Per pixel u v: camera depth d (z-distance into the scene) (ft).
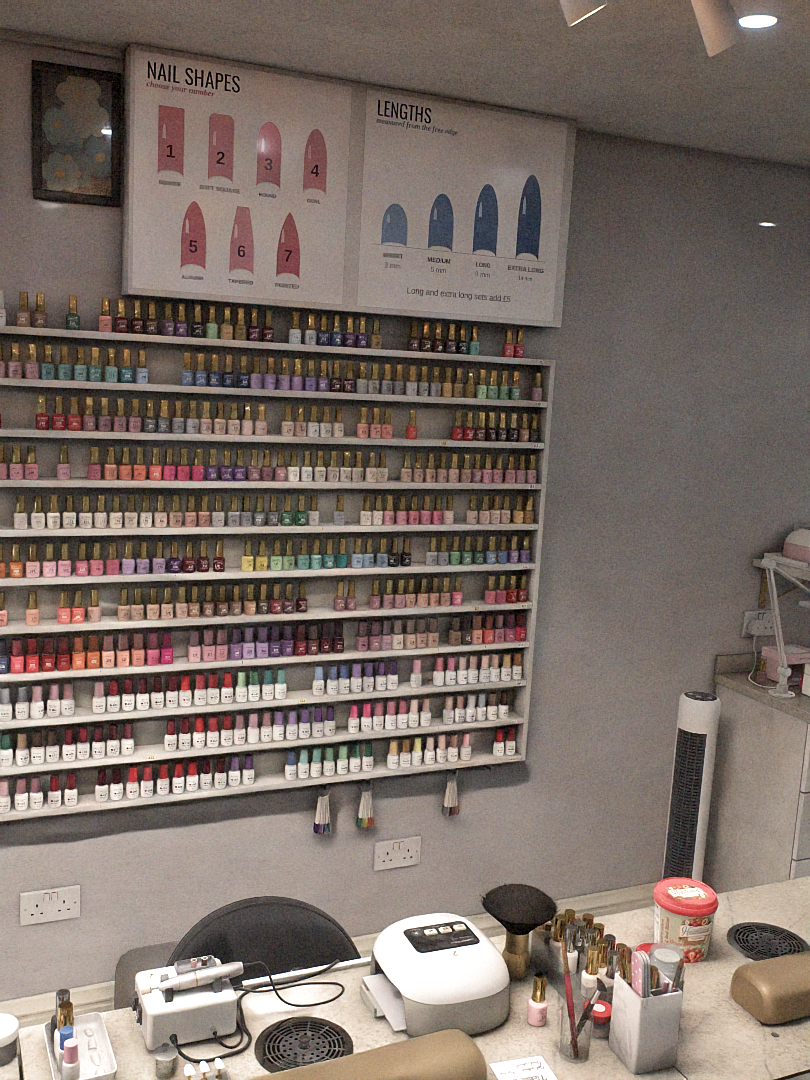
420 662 9.752
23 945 8.868
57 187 7.968
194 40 7.632
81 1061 5.009
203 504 8.674
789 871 10.519
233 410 8.632
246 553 8.890
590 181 9.840
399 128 8.700
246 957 6.435
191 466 8.754
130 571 8.495
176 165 8.036
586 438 10.295
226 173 8.196
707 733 10.650
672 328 10.489
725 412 10.933
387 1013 5.482
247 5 6.813
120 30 7.492
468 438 9.526
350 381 8.976
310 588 9.368
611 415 10.368
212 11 6.970
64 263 8.106
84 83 7.924
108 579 8.402
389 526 9.324
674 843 10.928
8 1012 8.865
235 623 9.138
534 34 7.075
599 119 9.296
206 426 8.538
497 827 10.640
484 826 10.573
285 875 9.759
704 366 10.726
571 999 5.290
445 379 9.383
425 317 9.159
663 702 11.244
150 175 7.972
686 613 11.169
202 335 8.422
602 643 10.788
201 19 7.148
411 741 10.051
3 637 8.373
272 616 9.019
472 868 10.599
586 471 10.359
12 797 8.612
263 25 7.202
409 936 5.631
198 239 8.194
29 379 7.915
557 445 10.174
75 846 8.907
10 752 8.374
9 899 8.755
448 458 9.707
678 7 6.416
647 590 10.908
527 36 7.125
